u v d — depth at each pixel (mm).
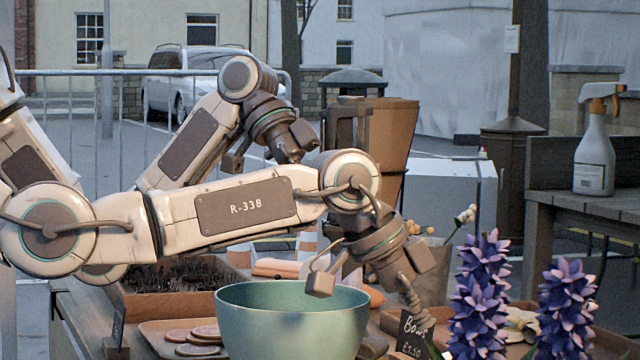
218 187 1013
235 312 1129
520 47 6046
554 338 703
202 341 1372
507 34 6076
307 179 1028
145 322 1466
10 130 1365
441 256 1615
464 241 2549
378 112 1752
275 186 1022
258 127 1308
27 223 954
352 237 1054
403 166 1813
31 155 1378
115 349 1339
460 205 2539
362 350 1333
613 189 1951
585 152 1958
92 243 978
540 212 2029
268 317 1103
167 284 1671
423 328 1077
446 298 1699
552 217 2038
